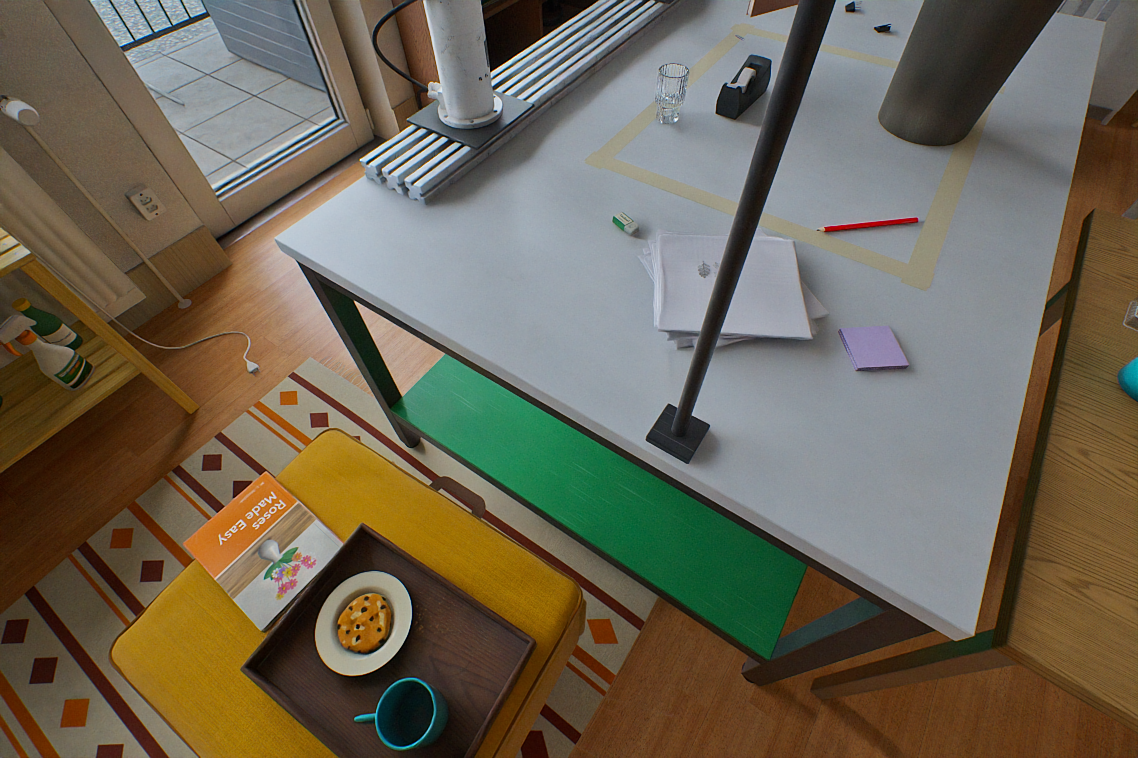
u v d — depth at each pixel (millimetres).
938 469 634
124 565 1335
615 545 1112
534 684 808
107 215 1549
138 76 1630
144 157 1606
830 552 580
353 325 1081
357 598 851
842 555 578
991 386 701
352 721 768
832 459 644
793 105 315
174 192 1718
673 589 1060
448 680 795
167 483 1463
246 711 786
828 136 1045
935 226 885
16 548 1371
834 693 1070
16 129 1351
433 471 1468
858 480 628
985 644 660
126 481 1474
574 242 880
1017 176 959
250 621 857
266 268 1959
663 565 1087
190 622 858
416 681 713
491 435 1270
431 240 890
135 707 1157
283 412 1589
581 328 772
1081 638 547
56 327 1379
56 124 1409
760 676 1086
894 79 1008
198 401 1624
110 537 1377
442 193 964
